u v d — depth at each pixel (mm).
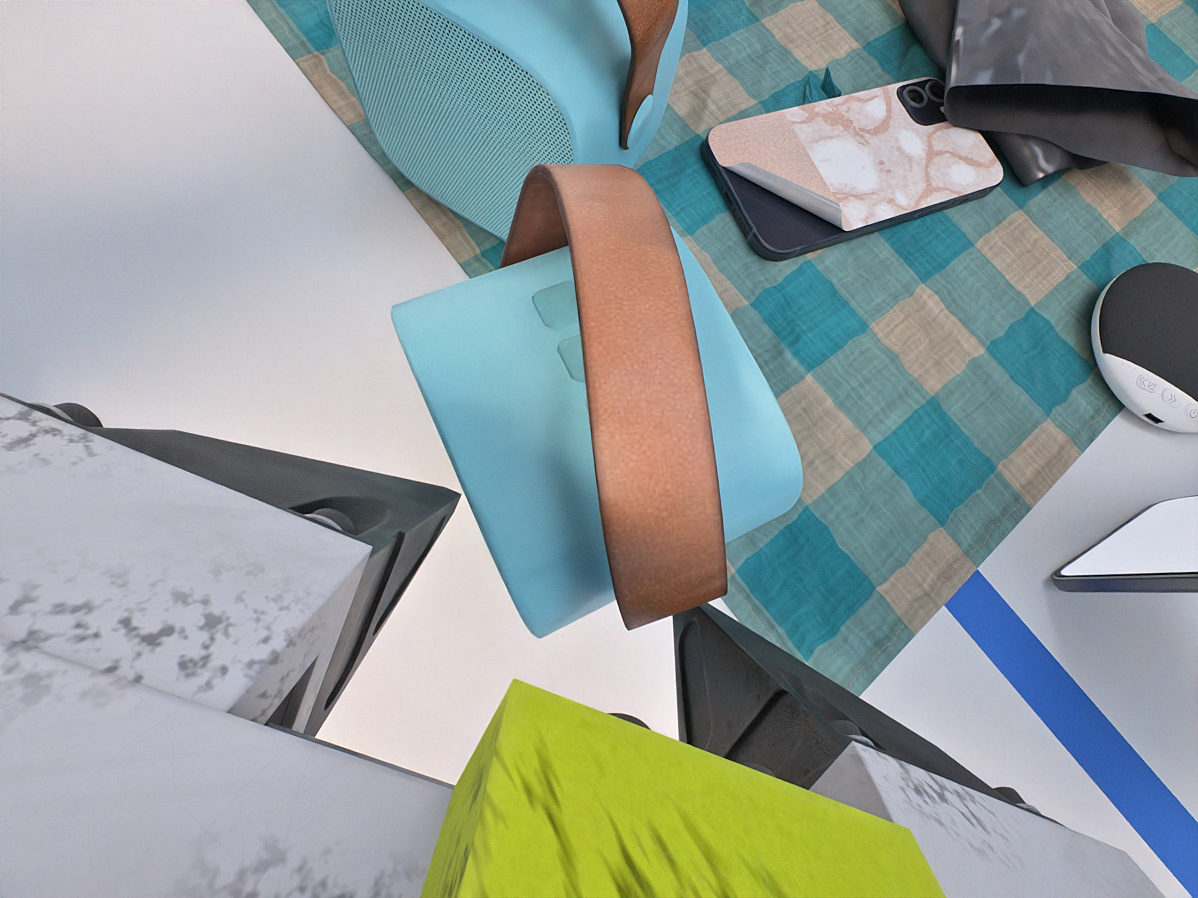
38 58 200
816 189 229
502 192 180
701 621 105
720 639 95
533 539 100
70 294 178
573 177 97
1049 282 247
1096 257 256
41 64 199
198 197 195
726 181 223
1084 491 219
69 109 196
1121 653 202
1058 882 52
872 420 212
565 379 108
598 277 85
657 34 135
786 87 254
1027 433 221
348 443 179
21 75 197
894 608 192
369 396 184
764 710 75
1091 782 186
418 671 163
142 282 183
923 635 192
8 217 182
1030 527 211
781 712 72
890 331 225
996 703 189
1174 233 267
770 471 113
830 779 58
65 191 188
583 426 106
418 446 182
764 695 76
